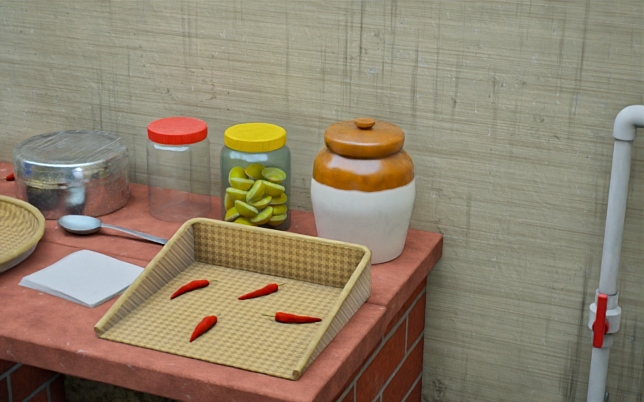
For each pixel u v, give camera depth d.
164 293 1.747
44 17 2.159
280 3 1.967
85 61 2.157
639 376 1.941
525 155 1.890
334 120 2.001
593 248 1.898
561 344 1.976
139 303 1.708
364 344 1.648
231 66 2.043
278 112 2.038
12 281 1.792
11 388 2.264
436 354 2.077
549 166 1.880
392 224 1.836
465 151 1.927
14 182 2.196
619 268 1.892
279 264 1.796
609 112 1.813
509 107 1.873
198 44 2.054
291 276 1.795
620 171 1.771
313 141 2.030
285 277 1.800
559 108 1.842
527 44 1.827
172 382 1.545
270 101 2.036
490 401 2.066
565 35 1.799
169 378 1.544
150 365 1.555
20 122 2.262
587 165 1.855
